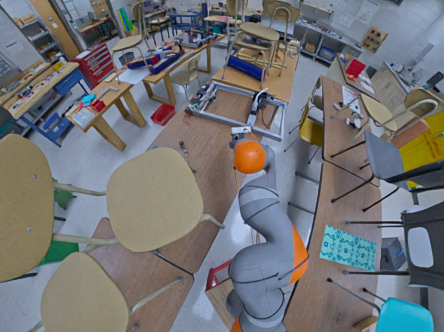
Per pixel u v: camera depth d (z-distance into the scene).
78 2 2.748
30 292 0.859
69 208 1.436
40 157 0.252
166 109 2.119
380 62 2.824
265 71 1.393
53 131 1.782
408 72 2.167
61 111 2.287
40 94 1.258
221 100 1.324
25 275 0.844
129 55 2.550
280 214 0.393
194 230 0.827
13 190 0.168
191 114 1.231
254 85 1.464
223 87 1.400
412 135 1.308
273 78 1.561
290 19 1.003
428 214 0.340
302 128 1.667
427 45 1.560
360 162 1.097
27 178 0.206
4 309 0.688
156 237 0.430
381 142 0.703
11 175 0.171
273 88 1.463
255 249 0.348
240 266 0.319
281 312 0.313
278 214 0.391
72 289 0.304
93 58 1.805
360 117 1.390
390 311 0.291
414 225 0.386
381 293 1.064
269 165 0.561
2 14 0.944
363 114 1.436
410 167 1.636
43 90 1.280
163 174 0.532
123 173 0.524
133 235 0.426
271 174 0.503
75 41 2.321
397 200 1.662
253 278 0.294
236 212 1.595
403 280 1.094
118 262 0.692
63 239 0.247
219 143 1.107
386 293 1.053
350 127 1.294
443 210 0.285
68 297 0.288
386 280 1.131
